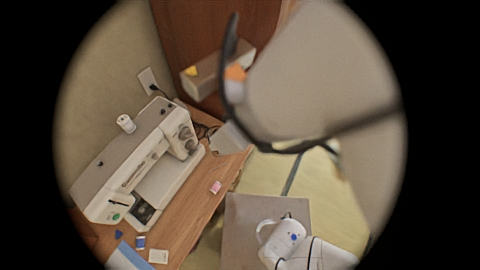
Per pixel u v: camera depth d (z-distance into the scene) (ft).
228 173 2.184
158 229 1.804
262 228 2.269
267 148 0.460
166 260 1.636
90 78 1.478
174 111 1.500
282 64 0.245
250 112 0.389
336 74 0.176
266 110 0.332
